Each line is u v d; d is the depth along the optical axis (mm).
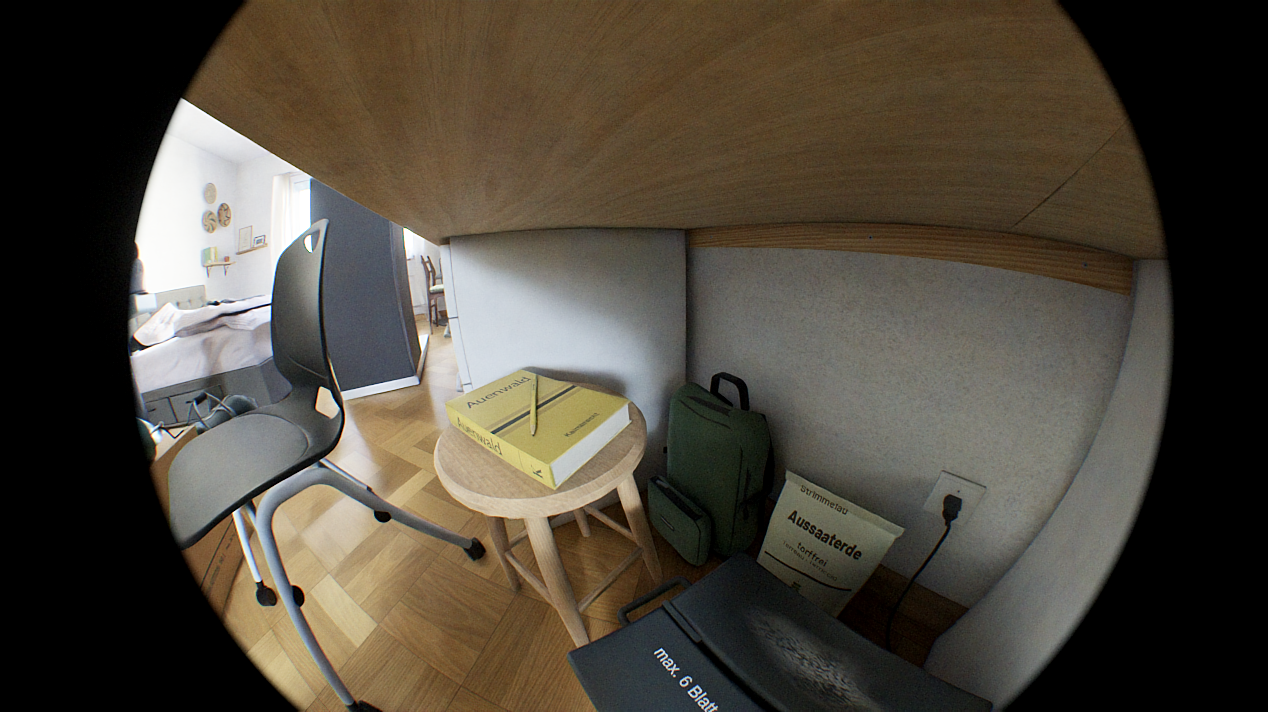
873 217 304
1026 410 198
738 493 499
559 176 170
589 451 312
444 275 440
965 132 57
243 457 172
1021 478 190
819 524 371
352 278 1134
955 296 289
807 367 529
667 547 608
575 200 260
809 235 453
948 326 303
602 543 620
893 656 103
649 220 482
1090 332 113
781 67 56
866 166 125
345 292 1118
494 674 263
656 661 152
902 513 363
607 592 485
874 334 409
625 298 653
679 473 606
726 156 140
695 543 502
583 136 109
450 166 116
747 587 220
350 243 1090
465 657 279
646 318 695
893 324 379
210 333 527
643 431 370
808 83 61
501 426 310
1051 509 130
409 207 176
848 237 395
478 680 241
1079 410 122
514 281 513
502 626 369
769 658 142
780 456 607
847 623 334
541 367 574
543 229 523
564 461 276
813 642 146
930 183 124
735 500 506
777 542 427
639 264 656
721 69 61
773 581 221
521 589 468
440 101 59
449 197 176
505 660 298
